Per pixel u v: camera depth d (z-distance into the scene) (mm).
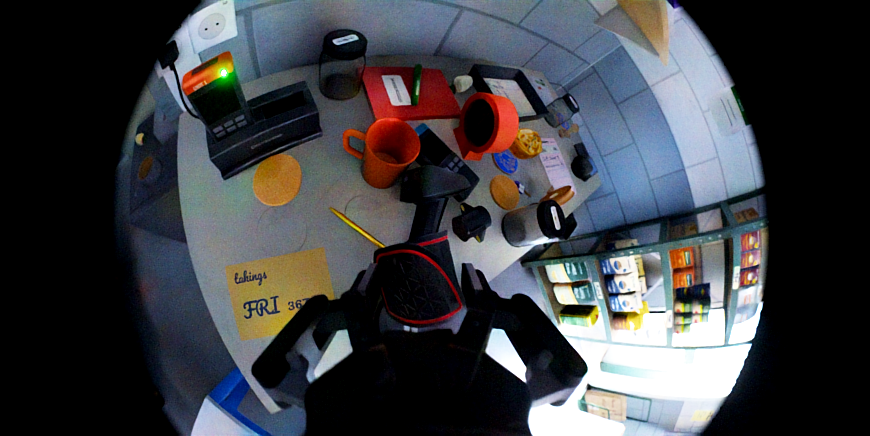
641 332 1416
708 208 557
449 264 142
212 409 193
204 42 119
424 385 64
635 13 240
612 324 1012
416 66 410
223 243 228
